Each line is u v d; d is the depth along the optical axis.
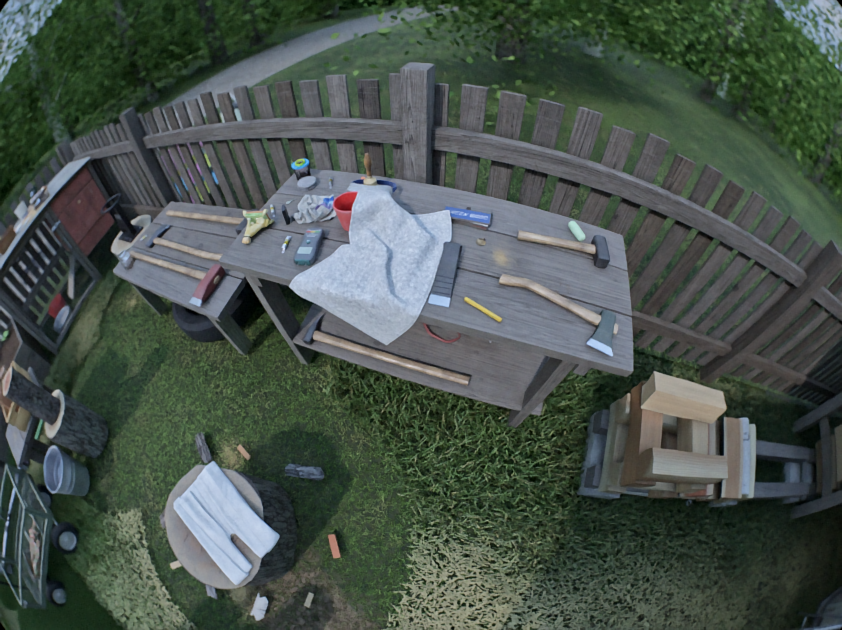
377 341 1.423
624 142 0.838
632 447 0.980
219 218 1.496
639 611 0.876
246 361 1.675
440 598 1.039
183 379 1.596
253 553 0.863
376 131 1.078
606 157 0.910
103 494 1.124
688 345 1.461
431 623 0.967
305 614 0.982
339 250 0.954
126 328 1.778
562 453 1.358
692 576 0.910
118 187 1.896
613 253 0.985
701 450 0.896
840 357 0.844
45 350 1.623
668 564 0.993
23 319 1.179
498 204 1.098
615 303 0.873
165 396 1.529
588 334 0.818
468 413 1.481
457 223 1.047
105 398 1.473
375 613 1.013
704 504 1.100
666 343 1.522
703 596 0.833
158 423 1.435
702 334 1.342
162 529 1.105
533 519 1.225
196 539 0.855
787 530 0.841
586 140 0.892
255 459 1.387
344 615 0.998
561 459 1.349
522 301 0.874
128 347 1.694
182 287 1.293
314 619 0.972
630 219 1.061
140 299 1.920
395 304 0.852
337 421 1.514
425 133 0.988
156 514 1.145
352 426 1.503
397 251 0.953
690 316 1.300
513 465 1.346
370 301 0.871
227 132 1.213
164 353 1.683
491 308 0.861
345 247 0.951
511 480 1.316
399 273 0.902
